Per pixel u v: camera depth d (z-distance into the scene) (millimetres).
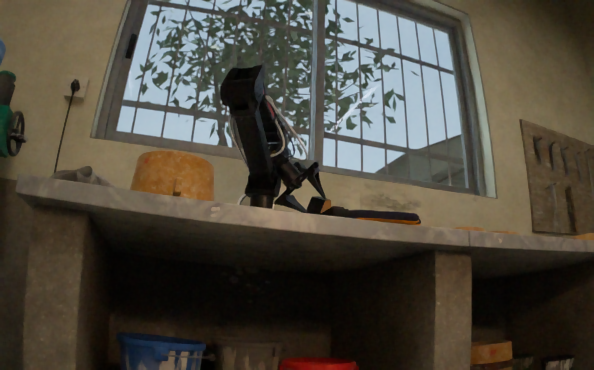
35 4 1475
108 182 837
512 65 2314
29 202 743
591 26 2643
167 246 1126
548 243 1072
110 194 744
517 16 2515
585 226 2154
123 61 1640
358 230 886
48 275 713
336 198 1677
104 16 1568
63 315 702
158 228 887
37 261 712
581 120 2457
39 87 1403
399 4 2252
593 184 2293
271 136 1211
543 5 2727
